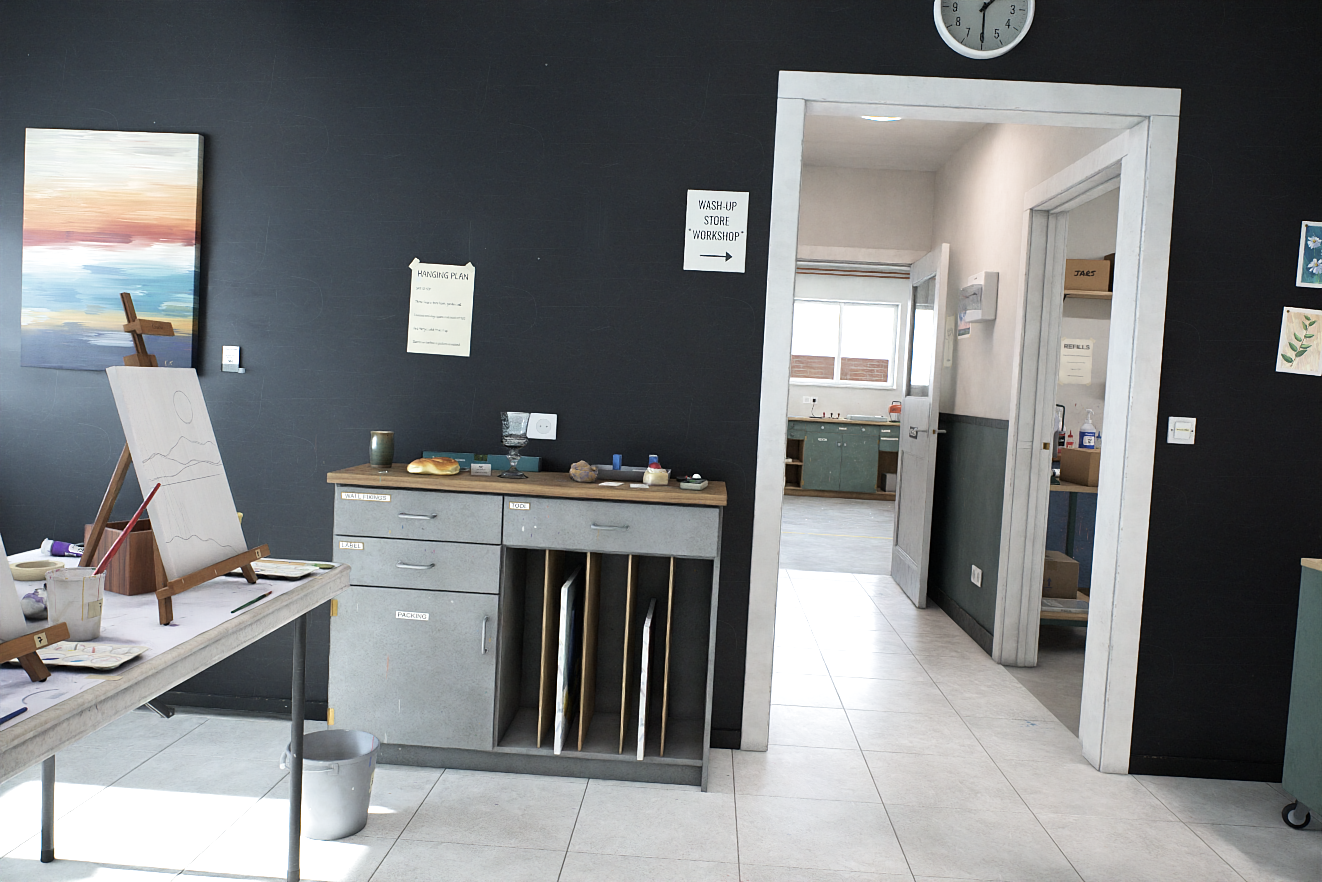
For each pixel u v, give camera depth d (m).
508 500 2.977
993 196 5.214
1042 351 4.554
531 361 3.361
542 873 2.470
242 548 2.092
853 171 6.670
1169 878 2.604
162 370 1.956
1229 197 3.238
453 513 2.986
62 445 3.445
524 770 3.082
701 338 3.334
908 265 6.722
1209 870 2.659
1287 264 3.240
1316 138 3.216
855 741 3.528
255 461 3.419
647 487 3.009
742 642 3.380
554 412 3.367
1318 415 3.261
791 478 12.125
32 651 1.377
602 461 3.369
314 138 3.354
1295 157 3.222
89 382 3.430
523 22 3.305
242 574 2.238
